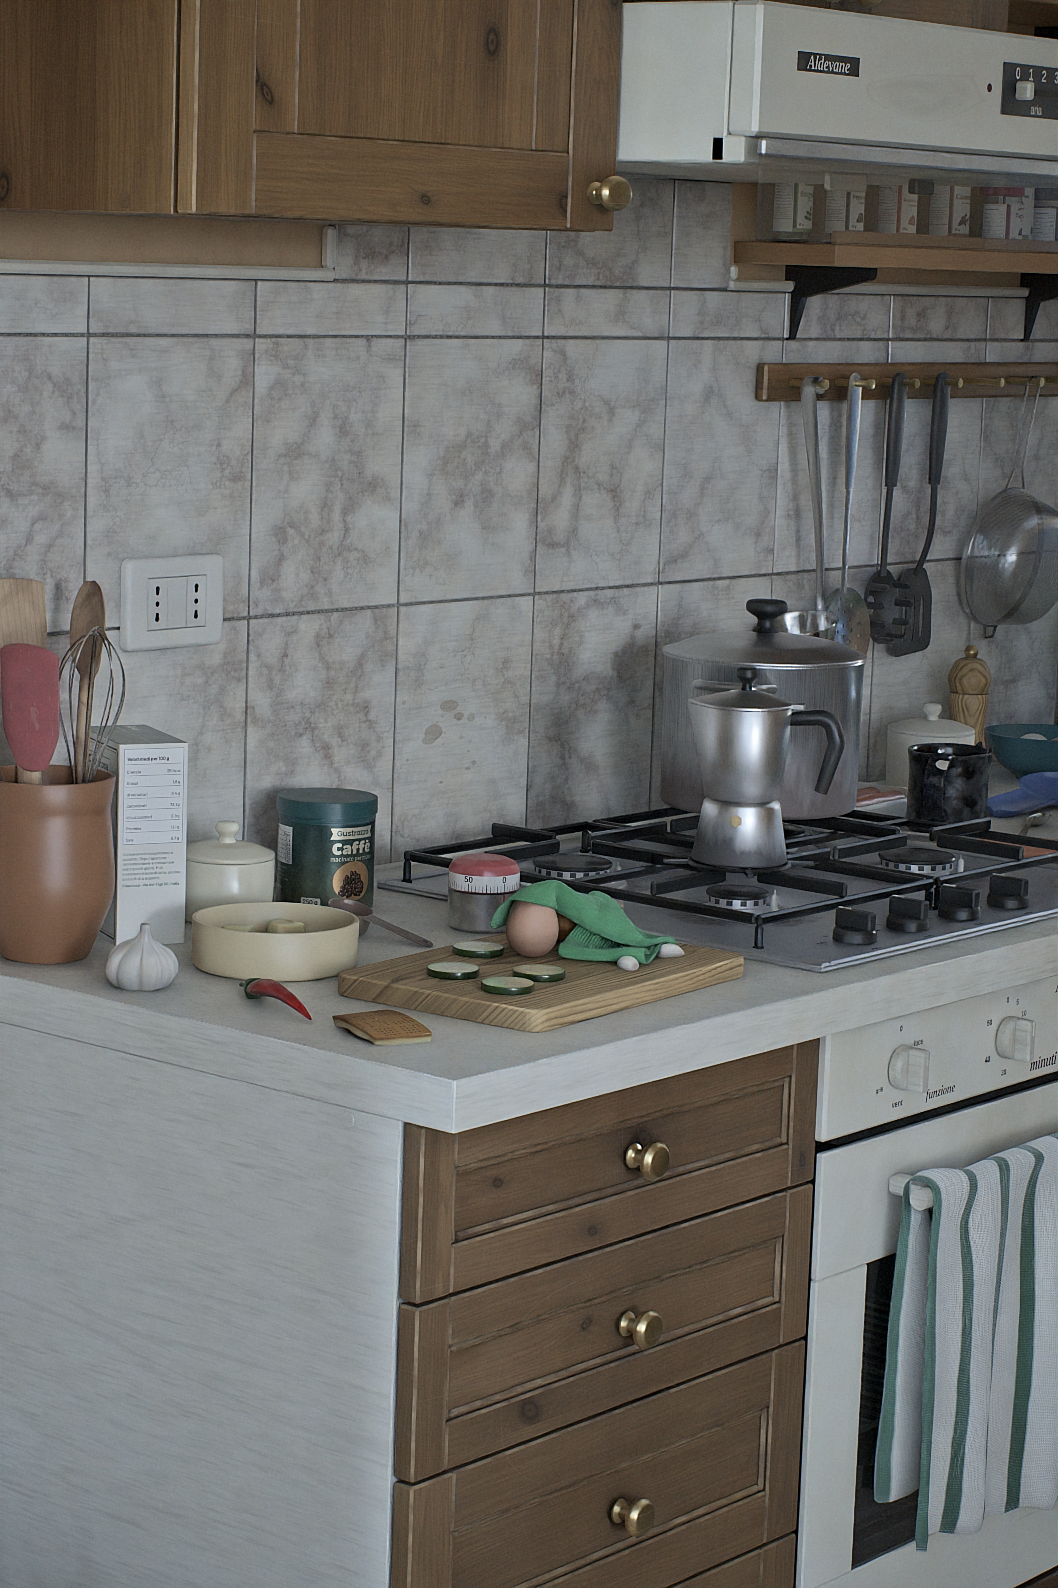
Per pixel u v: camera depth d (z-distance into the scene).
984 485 4.008
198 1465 2.659
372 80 2.667
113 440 2.940
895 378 3.768
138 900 2.874
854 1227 2.924
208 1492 2.655
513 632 3.382
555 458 3.398
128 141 2.569
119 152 2.576
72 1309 2.735
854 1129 2.905
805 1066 2.845
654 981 2.731
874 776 3.906
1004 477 4.039
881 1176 2.947
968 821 3.378
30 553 2.883
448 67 2.732
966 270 3.703
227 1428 2.634
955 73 3.029
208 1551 2.661
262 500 3.089
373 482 3.199
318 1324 2.561
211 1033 2.604
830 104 2.891
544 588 3.410
